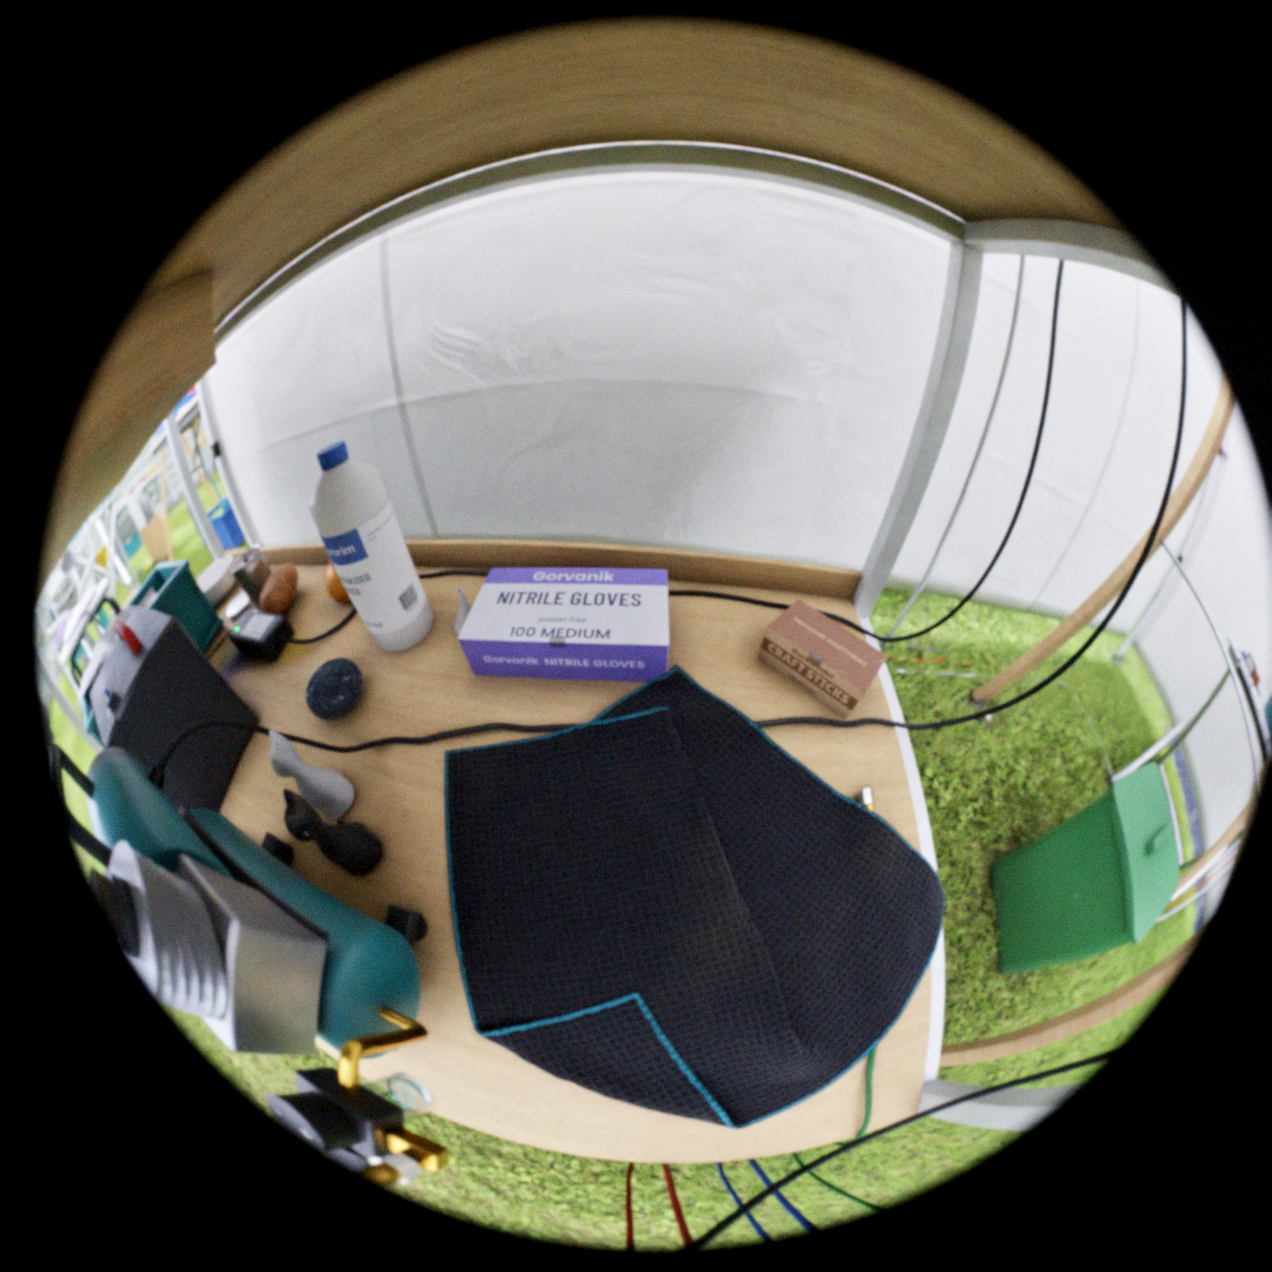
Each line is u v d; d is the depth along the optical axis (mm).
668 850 281
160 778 81
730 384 488
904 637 446
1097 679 663
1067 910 196
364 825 262
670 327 433
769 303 388
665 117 91
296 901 125
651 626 387
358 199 102
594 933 236
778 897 259
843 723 373
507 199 266
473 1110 97
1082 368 269
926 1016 156
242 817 229
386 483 631
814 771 344
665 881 263
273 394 434
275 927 72
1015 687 662
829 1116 99
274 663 389
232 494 583
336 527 289
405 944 162
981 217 99
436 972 192
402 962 145
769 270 351
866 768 344
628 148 141
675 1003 197
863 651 388
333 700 330
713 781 335
